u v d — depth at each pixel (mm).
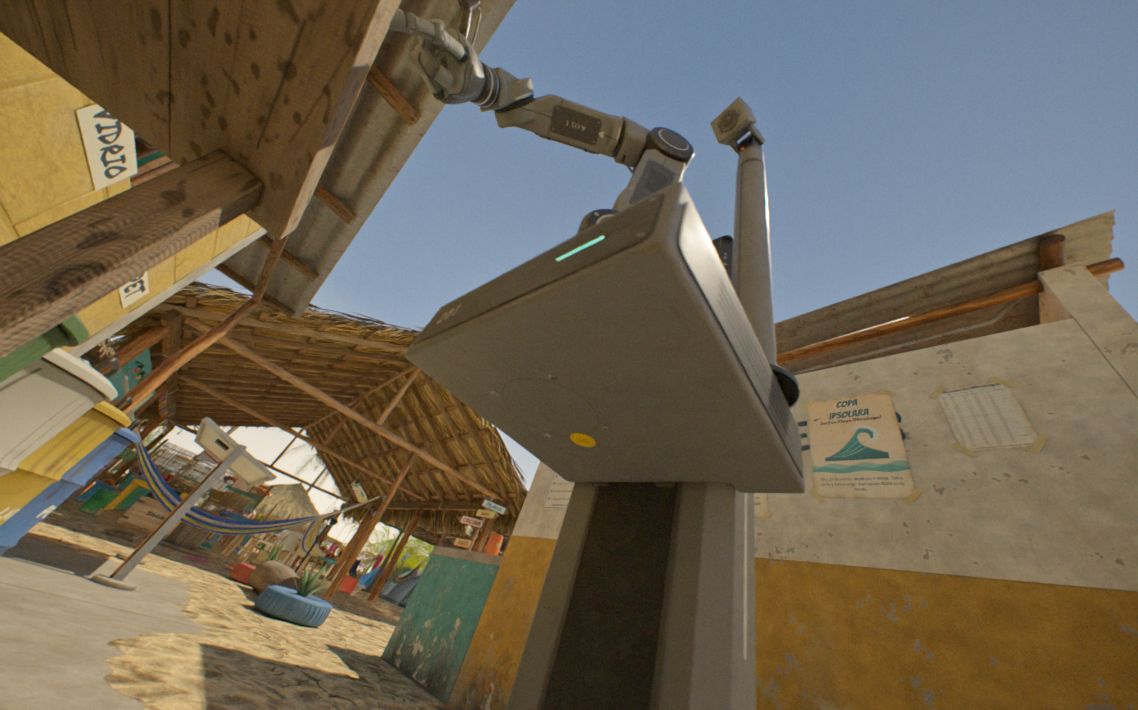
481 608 2523
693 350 253
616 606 378
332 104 306
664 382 289
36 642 1218
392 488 6476
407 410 8860
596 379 311
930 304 1925
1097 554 1068
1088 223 1525
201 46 299
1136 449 1142
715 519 386
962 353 1617
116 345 5426
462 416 7543
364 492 13542
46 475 1025
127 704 1051
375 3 245
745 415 293
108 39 317
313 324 6023
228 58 300
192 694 1236
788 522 1639
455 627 2567
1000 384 1461
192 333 5910
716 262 265
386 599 12185
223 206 364
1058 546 1121
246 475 3642
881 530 1415
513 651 2139
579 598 406
